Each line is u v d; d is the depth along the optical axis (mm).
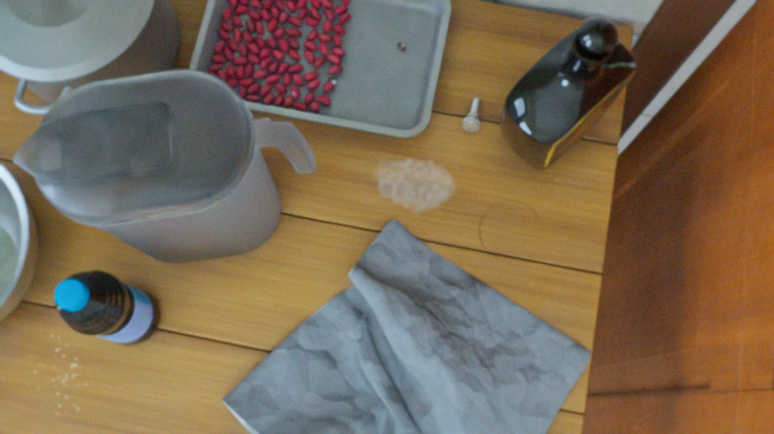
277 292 784
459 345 729
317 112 821
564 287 782
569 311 776
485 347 746
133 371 766
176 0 866
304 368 747
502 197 806
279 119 830
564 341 763
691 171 867
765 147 679
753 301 657
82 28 720
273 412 723
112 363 768
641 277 996
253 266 791
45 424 754
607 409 1053
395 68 841
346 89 835
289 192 810
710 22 822
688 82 921
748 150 715
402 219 801
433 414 718
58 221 804
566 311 776
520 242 794
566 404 754
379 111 829
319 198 808
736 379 666
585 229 797
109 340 774
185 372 765
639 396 926
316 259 792
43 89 761
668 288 885
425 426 731
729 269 718
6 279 786
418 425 733
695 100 886
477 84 837
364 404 741
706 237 795
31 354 771
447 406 706
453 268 787
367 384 754
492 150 819
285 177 814
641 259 1008
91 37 721
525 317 773
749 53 746
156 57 795
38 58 718
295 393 735
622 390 1025
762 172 678
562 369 751
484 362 735
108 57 724
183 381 763
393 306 709
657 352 888
